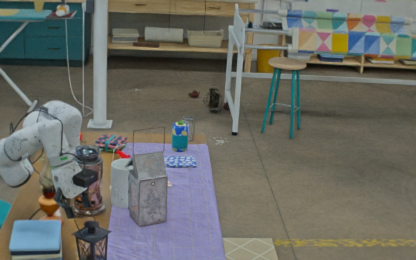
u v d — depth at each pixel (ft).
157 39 24.276
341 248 12.111
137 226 7.424
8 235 7.004
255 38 25.865
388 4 25.564
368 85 23.693
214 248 7.051
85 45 23.570
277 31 16.695
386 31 18.474
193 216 7.751
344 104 21.155
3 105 18.960
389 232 12.813
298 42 16.664
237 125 17.603
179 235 7.288
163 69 24.010
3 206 9.531
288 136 17.881
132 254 6.826
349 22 18.549
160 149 9.749
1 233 7.032
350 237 12.543
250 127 18.403
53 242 6.505
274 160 16.147
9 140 6.372
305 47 16.679
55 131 6.240
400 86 23.889
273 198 14.054
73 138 8.074
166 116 18.877
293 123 17.642
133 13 25.143
